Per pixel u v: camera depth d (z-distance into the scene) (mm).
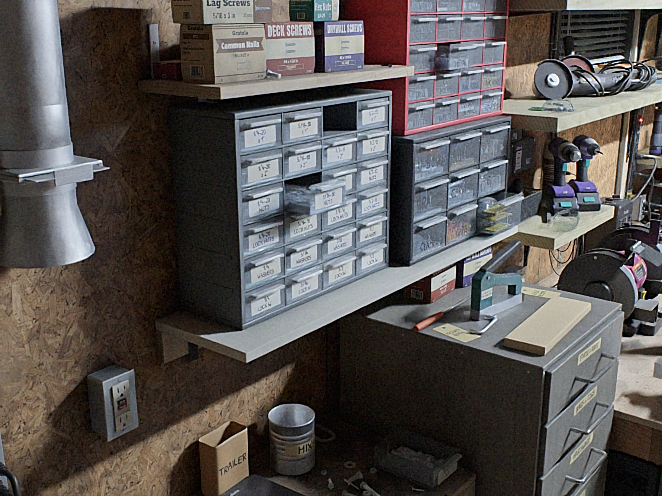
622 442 1976
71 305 1319
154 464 1533
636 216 3532
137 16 1319
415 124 1760
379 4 1679
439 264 1794
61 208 1125
